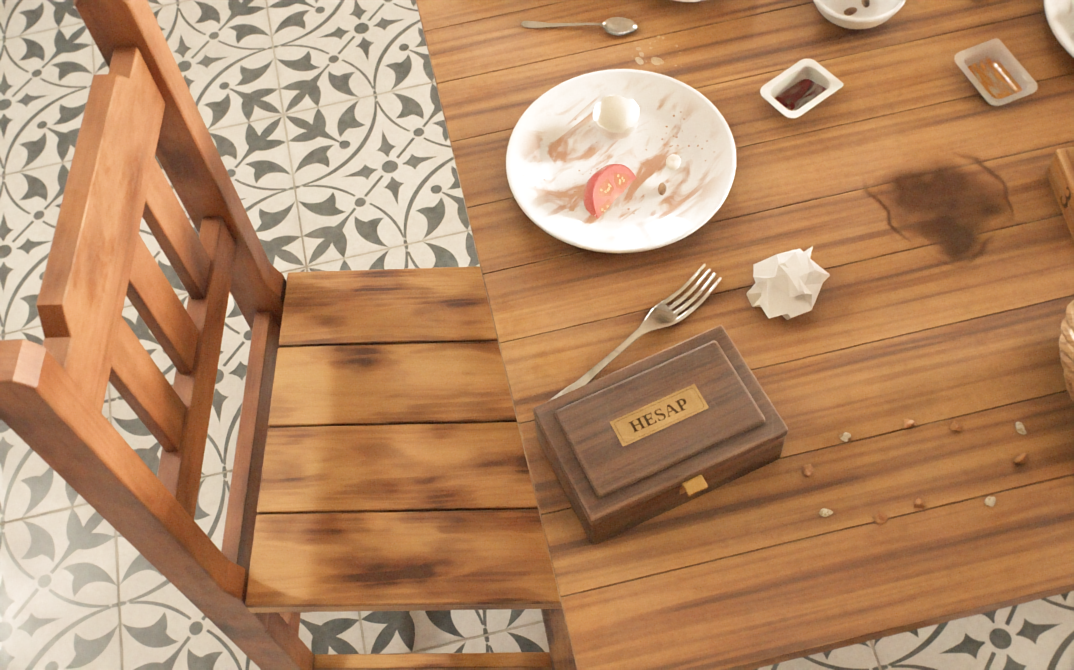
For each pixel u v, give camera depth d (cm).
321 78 215.0
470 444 127.5
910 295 97.6
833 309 97.5
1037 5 112.2
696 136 105.6
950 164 103.8
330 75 215.2
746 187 104.1
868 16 112.2
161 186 107.8
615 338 97.5
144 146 103.0
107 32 100.8
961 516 88.1
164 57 105.6
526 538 121.9
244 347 188.1
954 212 101.3
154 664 163.9
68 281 88.0
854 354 95.3
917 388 93.5
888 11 111.1
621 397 88.5
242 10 224.8
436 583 120.2
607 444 86.7
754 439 86.7
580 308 99.2
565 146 106.7
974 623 159.0
